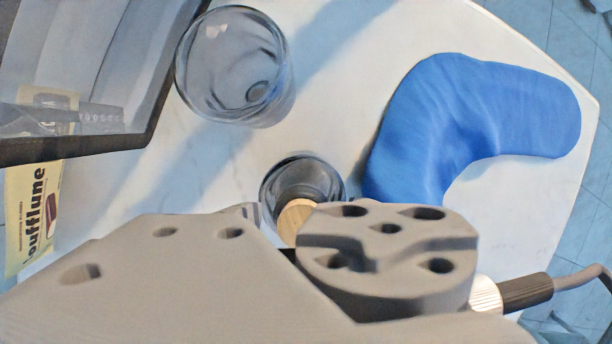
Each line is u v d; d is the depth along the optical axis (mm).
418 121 166
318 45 169
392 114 171
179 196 180
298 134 176
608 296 1239
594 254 1175
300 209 79
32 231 143
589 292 1217
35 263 186
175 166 177
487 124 170
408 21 167
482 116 170
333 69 171
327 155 178
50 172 151
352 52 170
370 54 170
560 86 172
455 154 177
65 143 89
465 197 184
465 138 174
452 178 179
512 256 192
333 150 178
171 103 171
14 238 126
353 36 168
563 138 177
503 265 193
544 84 171
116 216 181
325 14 166
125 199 179
